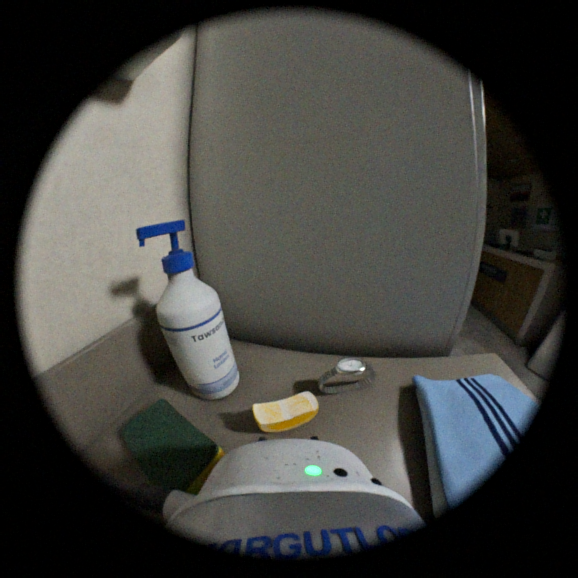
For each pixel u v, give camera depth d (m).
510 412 0.083
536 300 0.782
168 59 0.122
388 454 0.107
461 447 0.078
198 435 0.112
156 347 0.206
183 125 0.204
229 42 0.138
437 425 0.102
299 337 0.295
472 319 1.561
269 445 0.059
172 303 0.144
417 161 0.161
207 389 0.172
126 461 0.083
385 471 0.092
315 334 0.285
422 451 0.098
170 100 0.160
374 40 0.102
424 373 0.194
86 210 0.108
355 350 0.275
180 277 0.152
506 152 1.199
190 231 0.284
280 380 0.221
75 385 0.087
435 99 0.116
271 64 0.149
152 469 0.071
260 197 0.235
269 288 0.279
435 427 0.101
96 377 0.111
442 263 0.194
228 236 0.268
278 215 0.237
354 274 0.236
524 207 1.661
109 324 0.146
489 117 0.811
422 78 0.109
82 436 0.079
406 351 0.251
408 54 0.099
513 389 0.105
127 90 0.099
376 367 0.226
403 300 0.228
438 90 0.109
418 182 0.171
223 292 0.307
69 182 0.084
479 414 0.098
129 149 0.136
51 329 0.080
